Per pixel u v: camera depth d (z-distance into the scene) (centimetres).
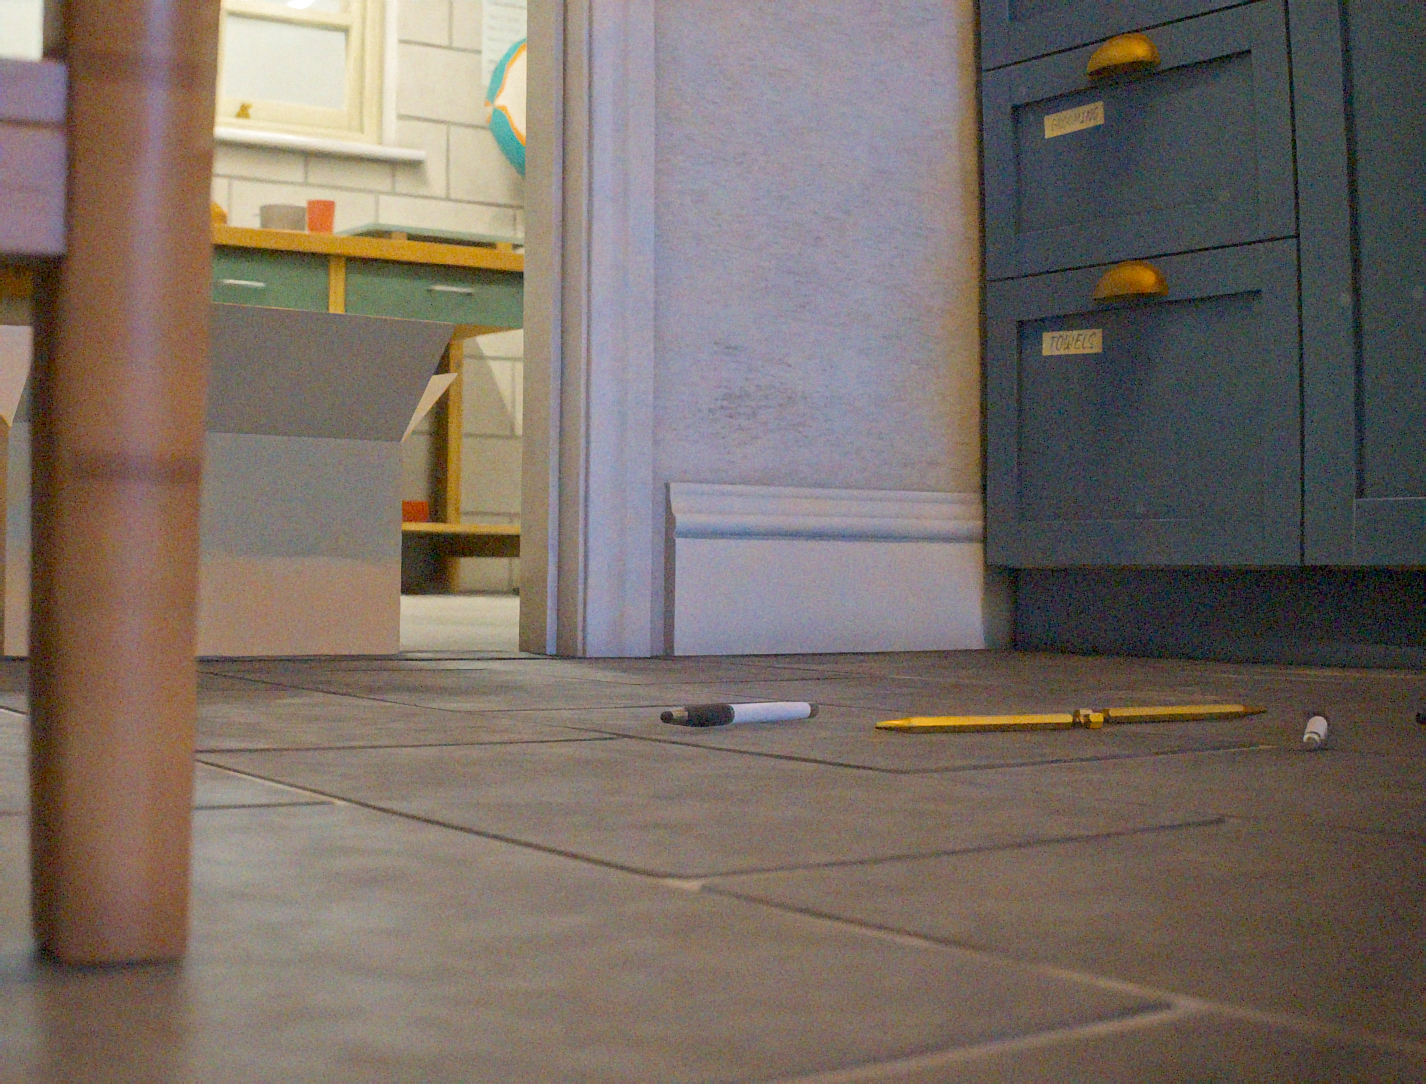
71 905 44.1
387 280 516.2
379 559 197.8
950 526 218.9
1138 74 199.4
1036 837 66.8
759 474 209.4
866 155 217.7
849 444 215.0
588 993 42.7
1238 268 187.4
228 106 574.3
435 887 56.5
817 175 214.4
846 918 52.0
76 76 45.0
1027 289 213.7
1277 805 74.6
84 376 44.6
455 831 68.3
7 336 214.7
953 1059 36.2
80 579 44.5
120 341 45.0
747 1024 39.6
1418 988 40.6
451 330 192.1
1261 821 69.2
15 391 211.5
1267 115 184.2
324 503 194.8
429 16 592.8
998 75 218.1
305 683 149.8
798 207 213.0
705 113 207.9
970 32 225.9
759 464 209.4
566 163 203.4
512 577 599.1
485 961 46.1
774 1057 36.8
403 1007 41.2
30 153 44.7
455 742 103.0
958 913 52.4
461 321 525.6
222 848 63.6
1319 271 178.5
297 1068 35.8
